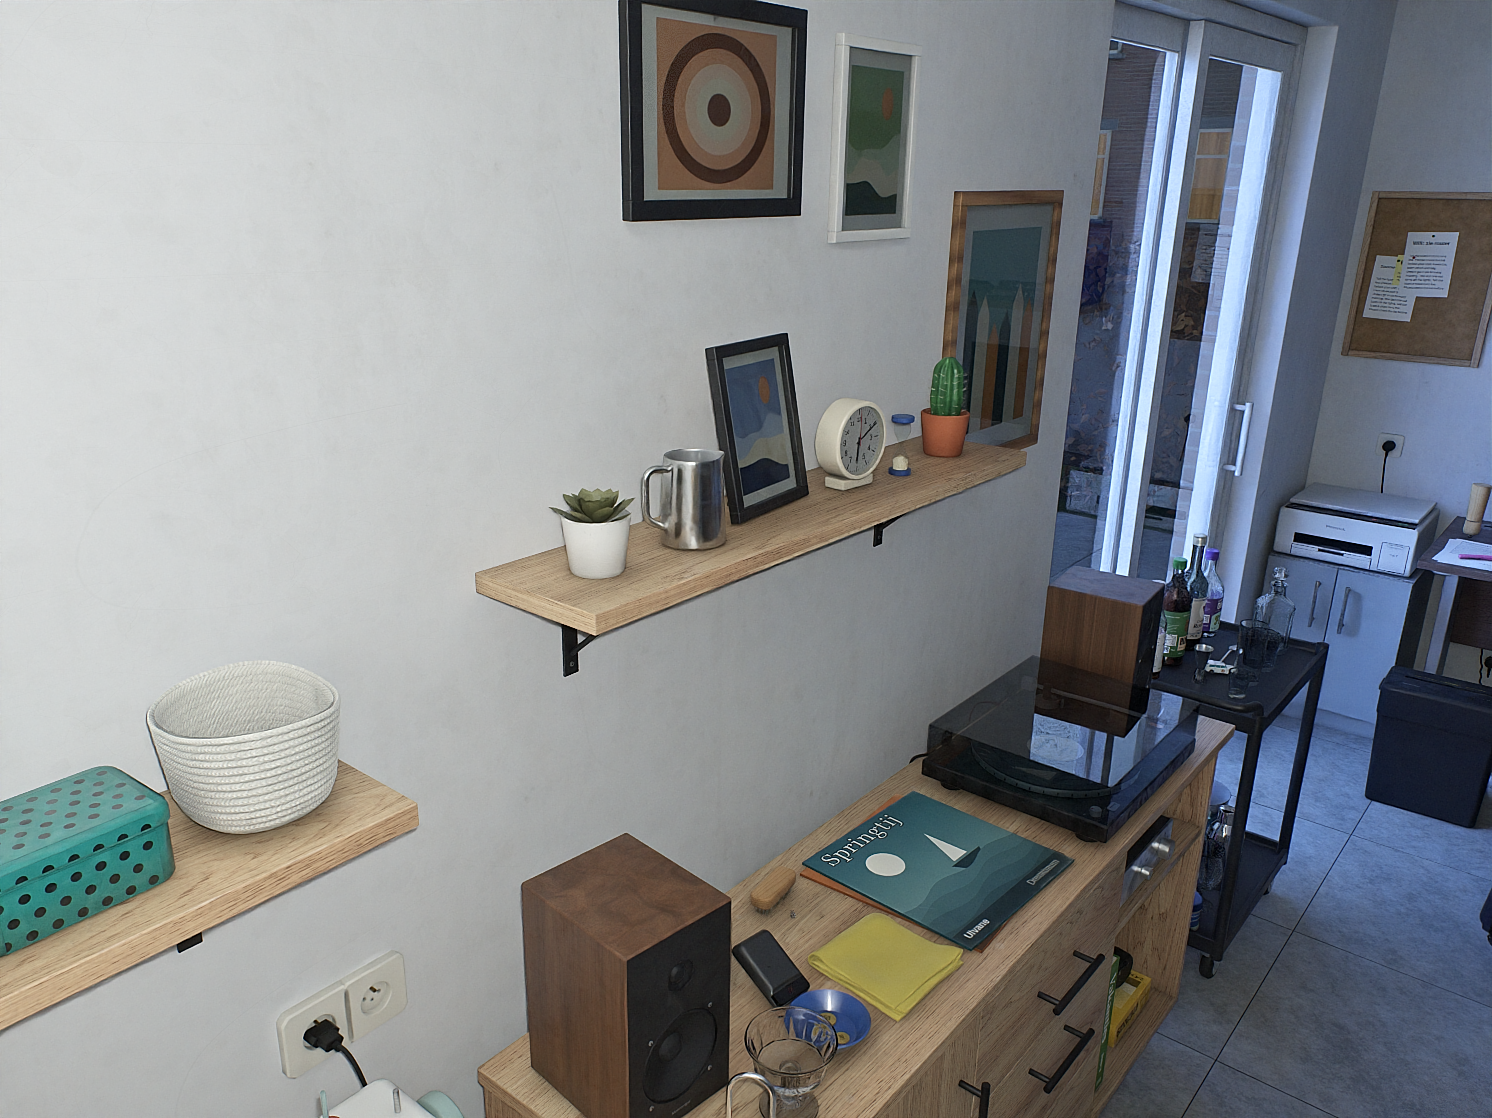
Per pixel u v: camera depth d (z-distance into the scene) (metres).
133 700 1.048
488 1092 1.450
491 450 1.302
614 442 1.451
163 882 0.950
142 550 1.024
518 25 1.207
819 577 1.891
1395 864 3.321
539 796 1.489
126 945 0.882
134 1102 1.140
